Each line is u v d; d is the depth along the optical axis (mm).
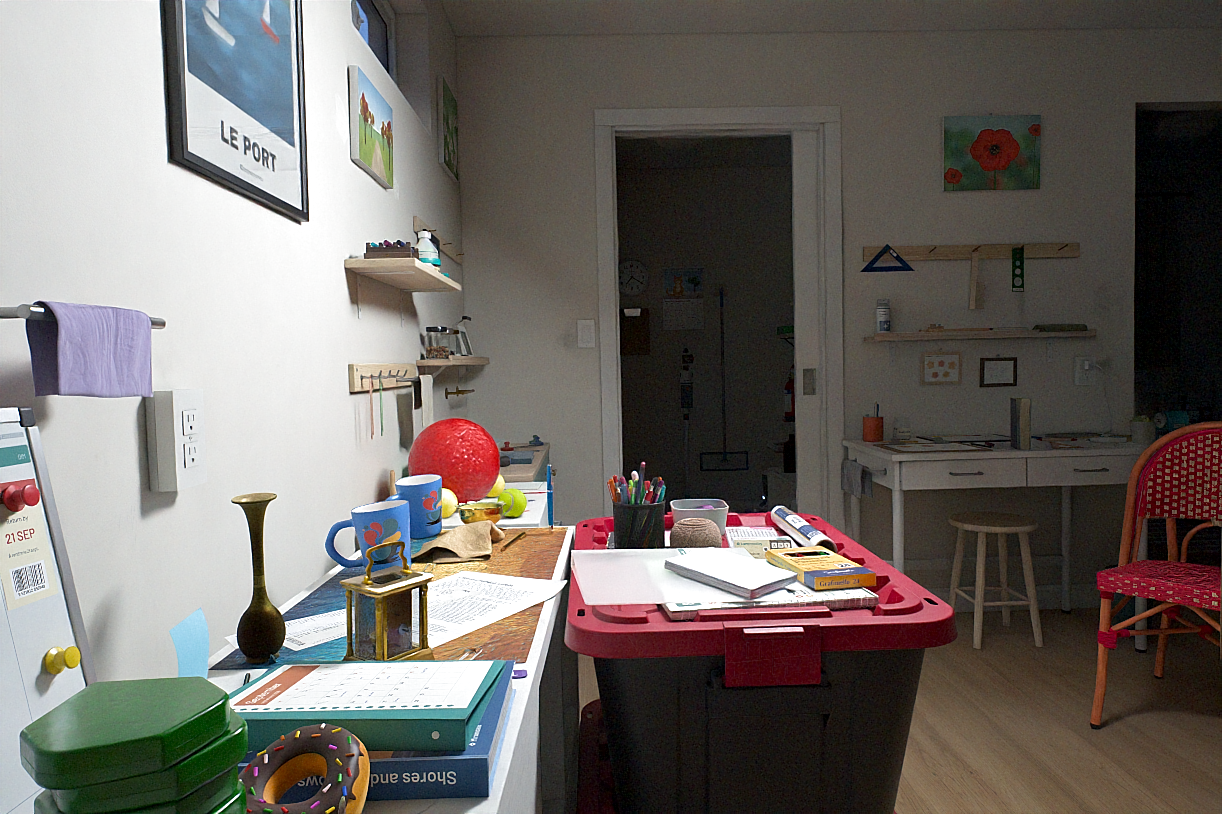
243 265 1191
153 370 940
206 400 1067
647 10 2998
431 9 2712
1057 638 3009
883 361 3300
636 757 986
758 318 5502
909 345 3300
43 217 757
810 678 931
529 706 810
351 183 1745
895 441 3021
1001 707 2433
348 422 1682
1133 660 2778
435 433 1831
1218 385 5568
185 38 1017
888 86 3250
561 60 3207
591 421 3276
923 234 3281
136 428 902
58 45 785
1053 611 3324
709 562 1124
